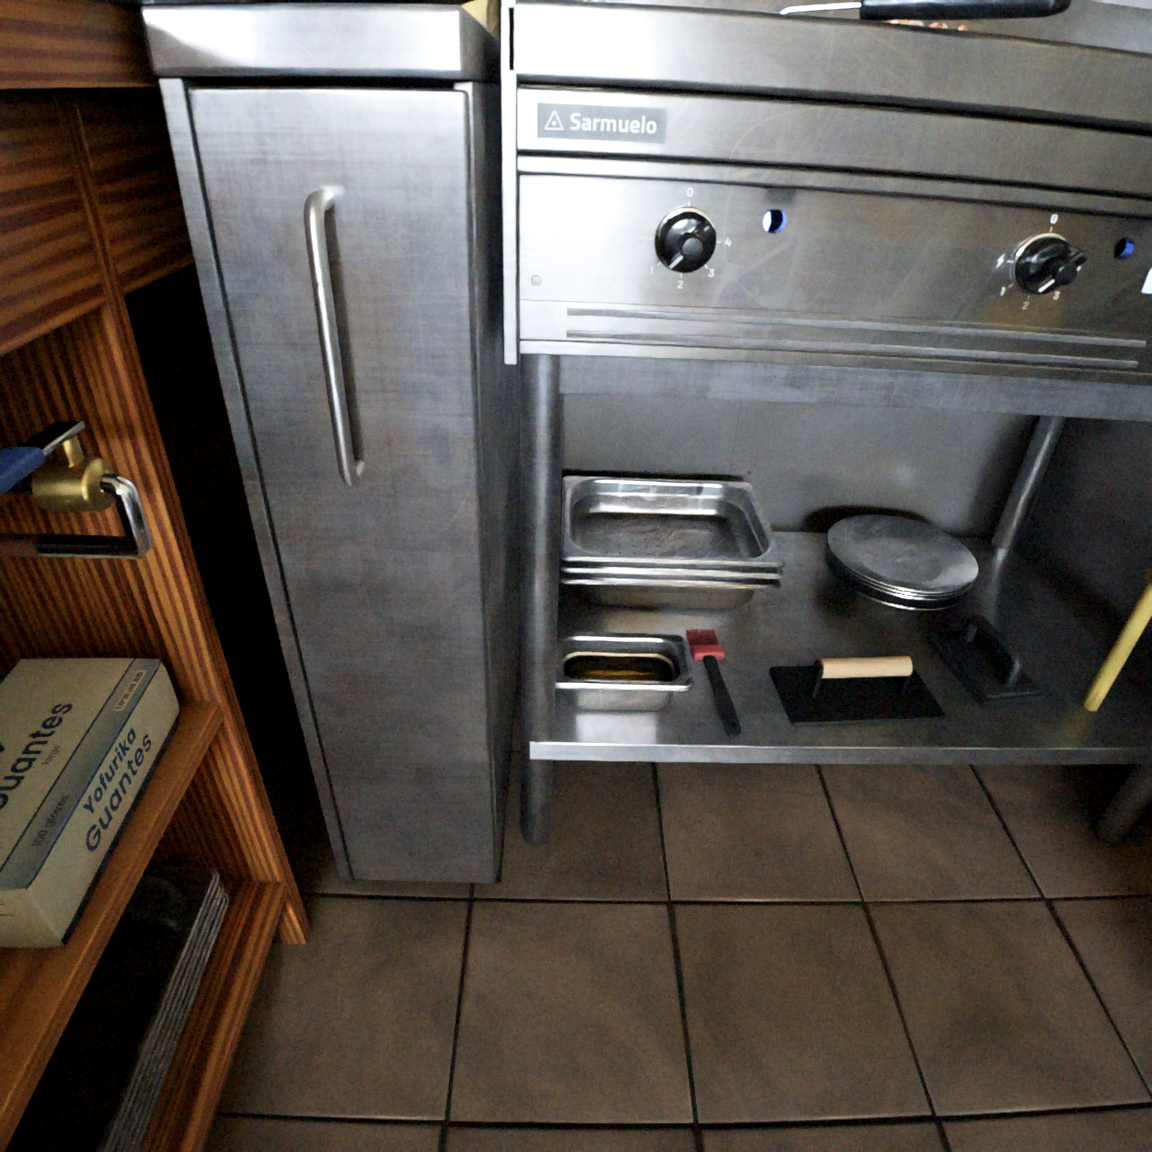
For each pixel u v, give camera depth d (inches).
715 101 19.16
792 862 38.81
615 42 18.30
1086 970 34.02
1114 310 23.23
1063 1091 29.43
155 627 23.30
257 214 17.34
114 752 20.08
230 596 55.74
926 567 46.40
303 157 16.67
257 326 18.85
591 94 19.06
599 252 22.31
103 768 19.52
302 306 18.59
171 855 30.08
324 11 14.77
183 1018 23.83
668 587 42.58
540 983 33.02
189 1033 25.67
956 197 20.65
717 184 21.25
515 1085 29.40
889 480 51.65
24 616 23.03
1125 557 42.76
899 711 36.96
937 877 38.26
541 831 38.64
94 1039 23.79
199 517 51.85
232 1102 28.19
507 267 21.44
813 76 18.72
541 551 28.84
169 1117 23.36
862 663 36.75
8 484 12.70
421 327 18.94
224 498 51.02
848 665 36.66
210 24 14.82
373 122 16.29
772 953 34.54
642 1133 28.06
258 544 22.58
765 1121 28.57
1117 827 39.48
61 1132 21.39
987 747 35.45
